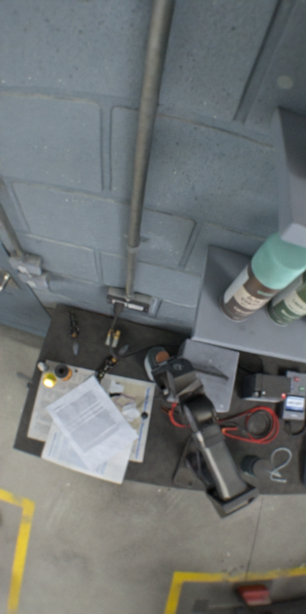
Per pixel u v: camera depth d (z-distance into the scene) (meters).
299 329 0.525
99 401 0.952
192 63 0.262
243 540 1.467
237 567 1.367
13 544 1.211
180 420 0.974
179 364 0.653
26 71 0.283
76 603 1.093
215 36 0.228
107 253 0.686
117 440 0.904
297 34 0.205
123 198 0.501
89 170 0.444
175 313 0.954
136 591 1.208
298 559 1.418
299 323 0.531
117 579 1.234
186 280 0.732
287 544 1.472
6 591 1.025
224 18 0.208
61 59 0.269
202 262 0.640
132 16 0.218
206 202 0.469
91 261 0.735
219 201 0.461
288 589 1.294
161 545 1.393
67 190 0.501
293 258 0.342
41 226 0.621
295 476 0.933
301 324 0.531
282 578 1.339
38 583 1.114
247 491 0.512
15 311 1.399
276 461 0.953
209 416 0.598
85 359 1.010
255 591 1.205
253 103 0.294
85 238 0.637
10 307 1.350
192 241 0.582
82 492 1.476
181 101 0.310
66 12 0.213
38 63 0.273
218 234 0.540
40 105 0.333
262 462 0.843
